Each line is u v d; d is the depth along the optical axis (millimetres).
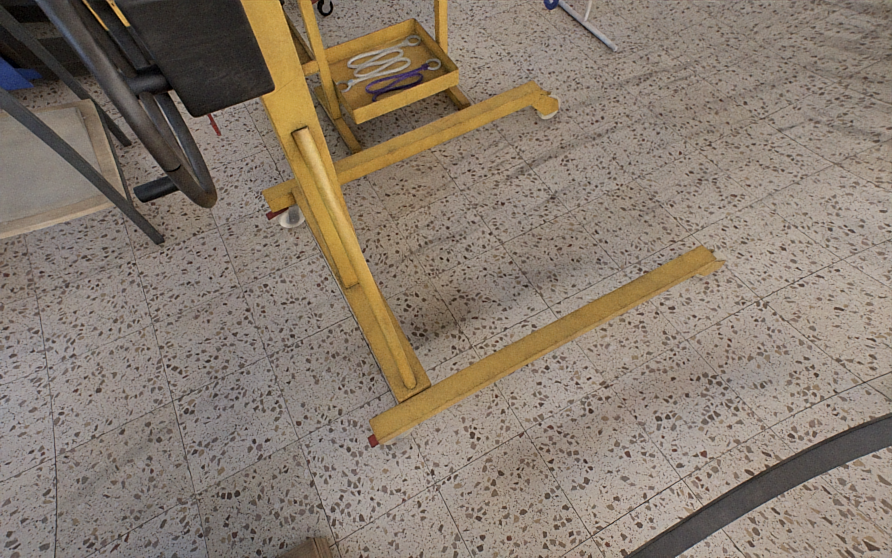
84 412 1441
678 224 1687
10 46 2041
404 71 1963
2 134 1682
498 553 1209
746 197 1731
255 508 1285
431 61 1987
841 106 1911
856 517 1244
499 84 2101
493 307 1554
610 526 1230
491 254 1659
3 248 1750
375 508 1271
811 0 2212
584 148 1889
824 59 2039
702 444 1320
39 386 1489
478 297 1575
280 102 802
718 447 1315
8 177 1607
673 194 1754
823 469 1105
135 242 1747
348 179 1664
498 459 1318
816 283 1550
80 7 544
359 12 2408
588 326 1299
